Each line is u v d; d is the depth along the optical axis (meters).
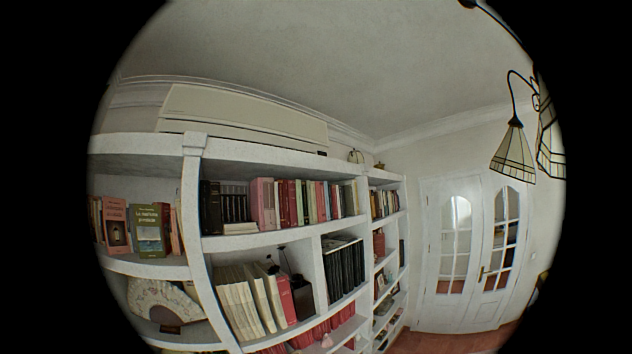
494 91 0.447
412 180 1.443
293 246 0.663
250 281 0.464
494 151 0.737
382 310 1.046
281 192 0.540
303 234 0.539
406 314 1.222
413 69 0.574
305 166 0.602
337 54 0.529
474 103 0.701
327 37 0.427
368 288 0.787
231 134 0.546
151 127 0.349
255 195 0.501
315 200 0.650
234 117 0.553
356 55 0.533
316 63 0.581
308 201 0.620
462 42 0.256
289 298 0.465
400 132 1.407
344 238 0.850
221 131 0.514
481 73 0.377
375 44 0.454
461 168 1.036
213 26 0.217
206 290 0.254
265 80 0.641
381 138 1.577
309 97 0.851
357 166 0.868
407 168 1.489
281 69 0.588
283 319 0.415
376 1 0.223
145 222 0.196
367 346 0.676
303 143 0.826
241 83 0.612
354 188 0.865
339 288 0.652
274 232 0.462
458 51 0.328
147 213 0.210
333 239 0.853
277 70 0.589
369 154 1.766
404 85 0.723
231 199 0.511
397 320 1.064
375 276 1.101
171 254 0.276
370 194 1.037
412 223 1.411
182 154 0.281
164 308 0.145
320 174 0.755
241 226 0.419
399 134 1.450
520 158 0.130
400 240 1.430
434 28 0.265
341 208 0.756
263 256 0.729
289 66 0.578
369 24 0.346
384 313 0.991
